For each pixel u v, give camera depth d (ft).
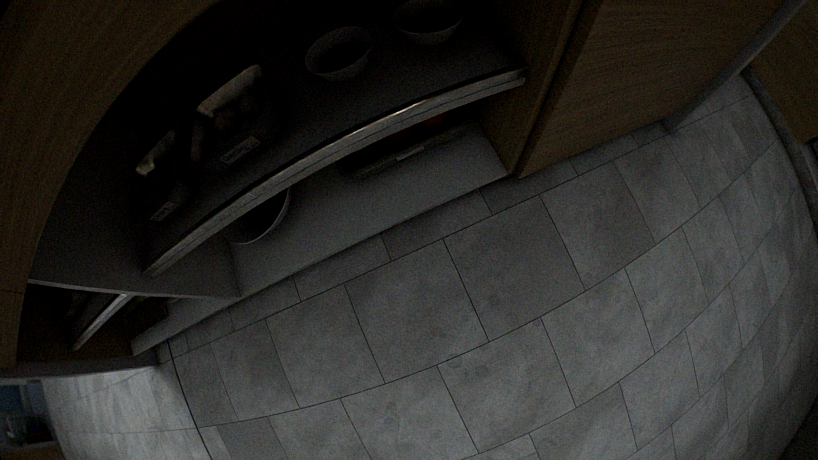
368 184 2.110
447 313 2.308
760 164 2.145
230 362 2.401
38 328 0.790
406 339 2.299
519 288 2.286
